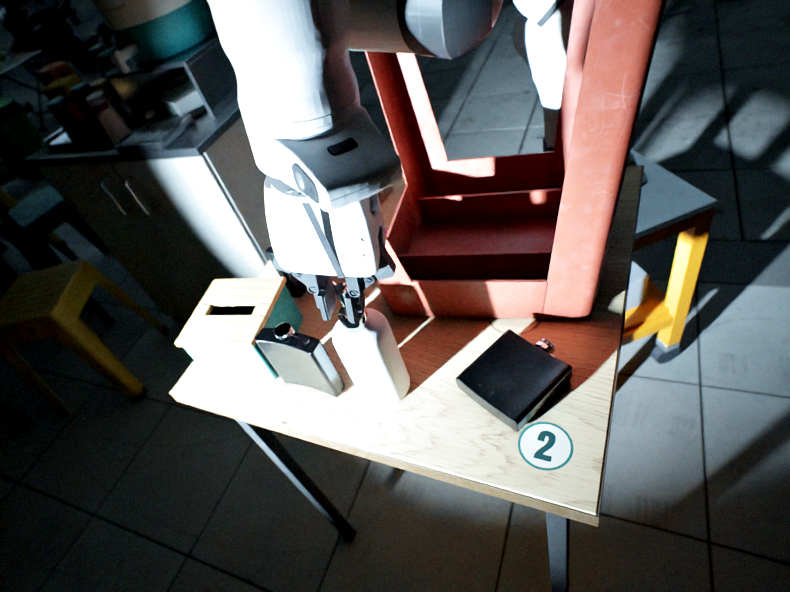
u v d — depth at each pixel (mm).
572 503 480
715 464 1123
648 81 2354
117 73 1286
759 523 1026
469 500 1216
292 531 1284
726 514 1051
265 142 344
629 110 396
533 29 870
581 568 1052
